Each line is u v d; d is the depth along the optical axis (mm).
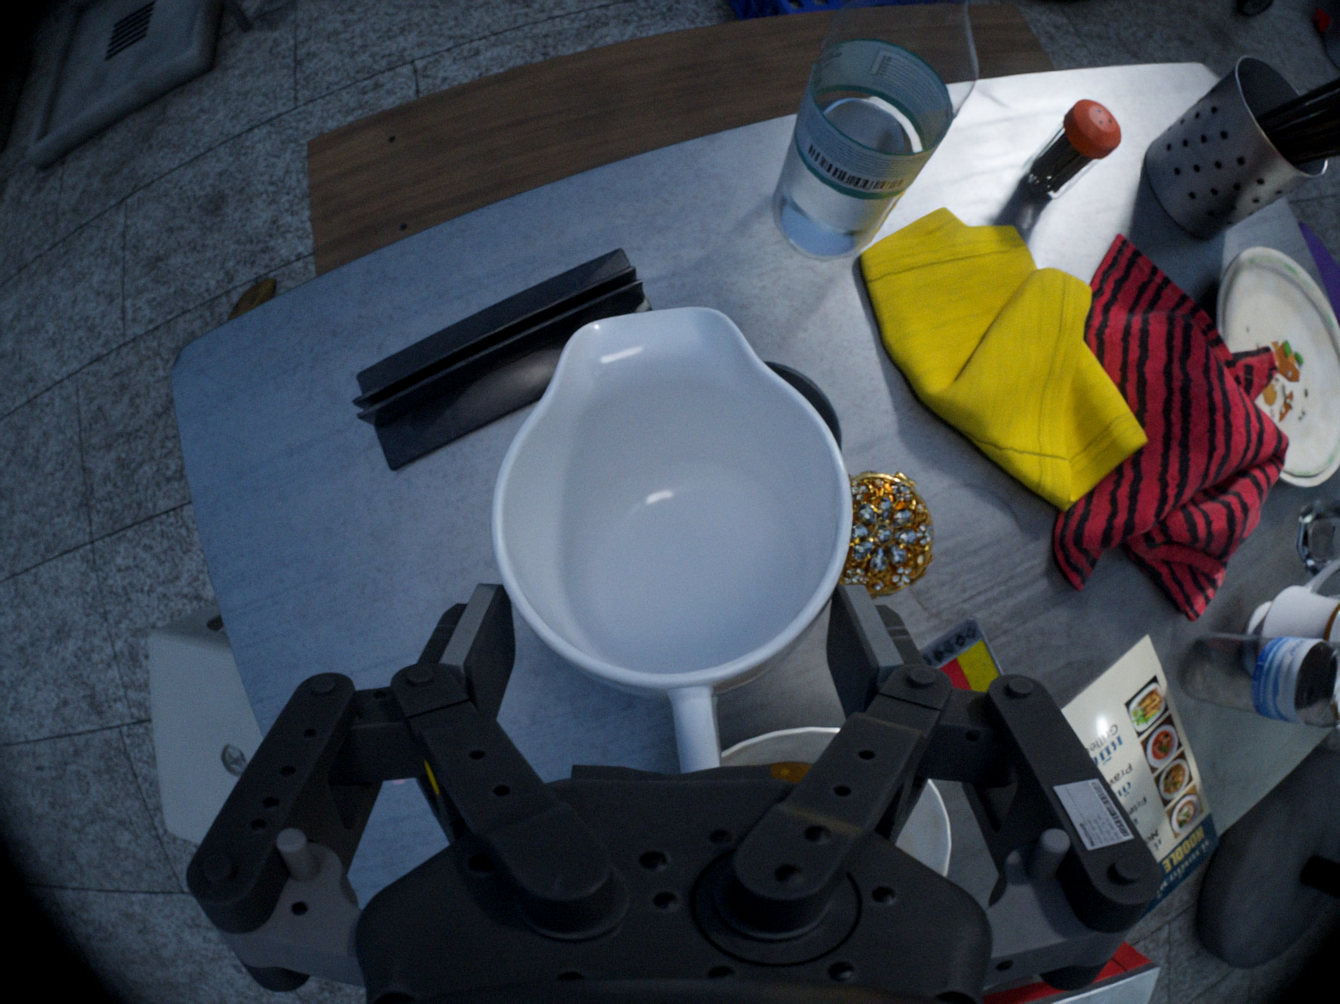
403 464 375
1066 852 81
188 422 375
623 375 186
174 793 537
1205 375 366
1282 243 441
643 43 665
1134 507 357
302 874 78
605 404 191
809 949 70
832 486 168
